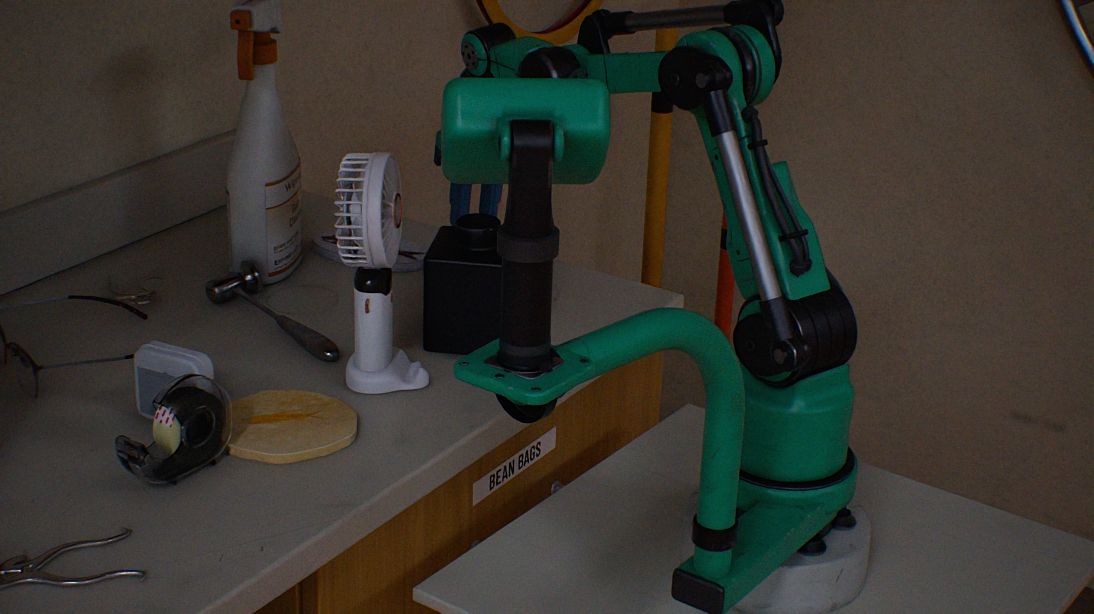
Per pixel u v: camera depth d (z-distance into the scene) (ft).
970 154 8.107
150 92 5.697
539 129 2.938
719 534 3.738
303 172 6.486
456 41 7.126
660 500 4.668
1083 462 8.302
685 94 4.021
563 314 5.286
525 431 4.895
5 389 4.707
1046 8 7.681
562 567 4.344
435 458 4.430
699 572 3.802
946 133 8.139
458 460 4.521
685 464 4.857
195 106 5.896
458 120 3.029
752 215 3.881
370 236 4.503
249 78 5.146
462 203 5.158
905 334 8.611
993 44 7.871
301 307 5.274
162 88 5.740
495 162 3.112
